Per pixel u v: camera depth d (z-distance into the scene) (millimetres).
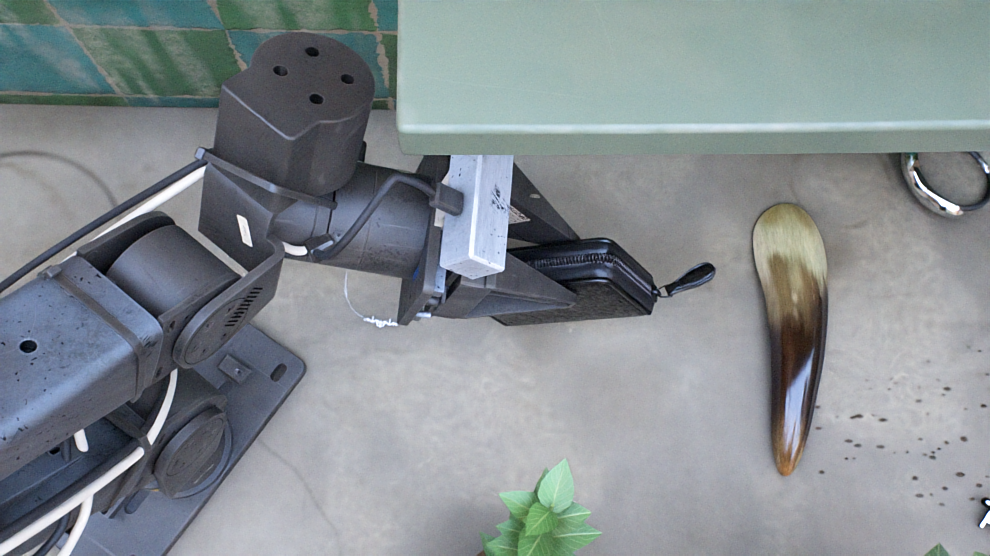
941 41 355
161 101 757
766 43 354
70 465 503
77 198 748
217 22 645
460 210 496
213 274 482
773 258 726
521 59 352
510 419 706
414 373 715
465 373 715
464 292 545
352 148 492
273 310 726
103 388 443
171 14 636
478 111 346
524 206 572
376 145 762
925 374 719
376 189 538
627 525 688
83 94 748
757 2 359
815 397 699
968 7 359
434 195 488
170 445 561
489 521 687
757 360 720
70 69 710
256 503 689
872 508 693
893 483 698
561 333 724
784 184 757
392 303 728
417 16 356
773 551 685
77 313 445
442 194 490
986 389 717
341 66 485
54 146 759
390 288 732
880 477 699
